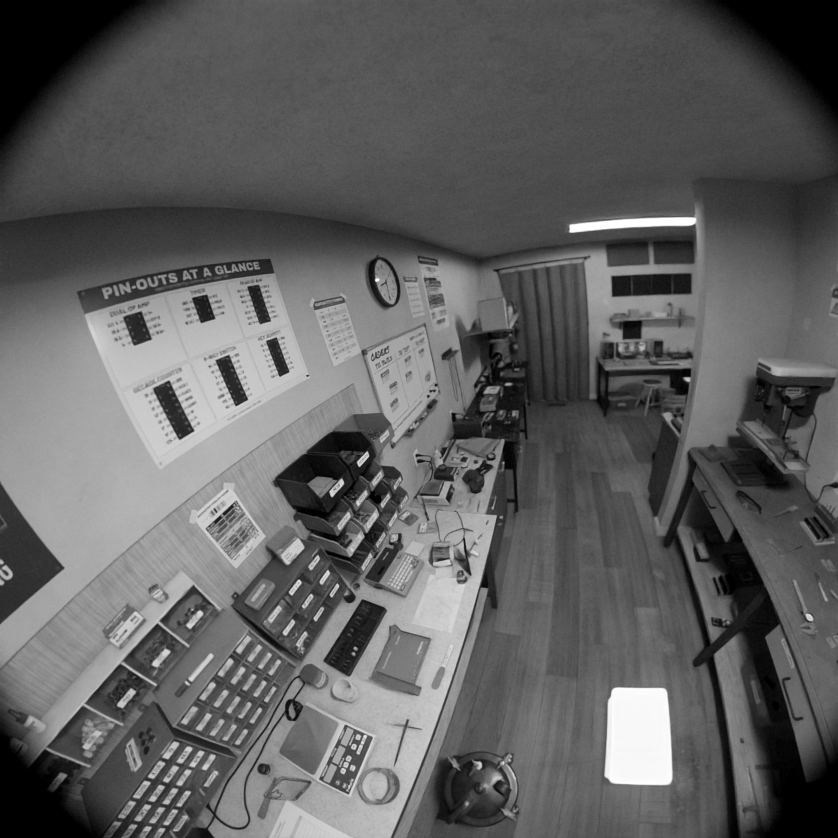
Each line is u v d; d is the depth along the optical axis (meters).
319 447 1.019
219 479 0.663
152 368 0.499
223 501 0.668
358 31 0.201
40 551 0.250
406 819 0.630
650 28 0.155
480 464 1.909
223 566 0.645
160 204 0.429
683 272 2.764
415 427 1.695
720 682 0.728
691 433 1.395
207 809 0.336
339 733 0.577
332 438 1.086
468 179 0.923
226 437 0.698
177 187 0.408
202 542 0.598
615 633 1.330
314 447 0.995
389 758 0.536
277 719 0.646
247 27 0.137
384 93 0.366
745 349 1.036
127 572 0.408
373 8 0.164
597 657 1.247
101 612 0.332
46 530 0.269
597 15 0.160
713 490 1.104
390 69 0.300
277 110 0.327
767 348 0.964
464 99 0.420
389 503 1.225
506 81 0.359
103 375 0.393
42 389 0.274
